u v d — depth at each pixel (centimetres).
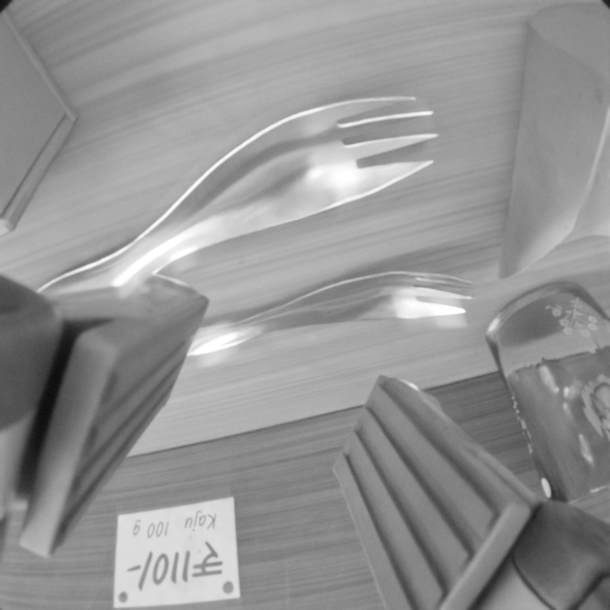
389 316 16.3
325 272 14.8
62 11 6.7
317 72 8.9
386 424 6.8
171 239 11.9
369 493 6.3
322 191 11.0
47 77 7.5
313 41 8.3
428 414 6.0
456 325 19.7
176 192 10.9
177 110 9.1
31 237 11.2
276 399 23.5
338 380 22.7
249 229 11.7
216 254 13.1
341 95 9.4
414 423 5.9
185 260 13.1
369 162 11.2
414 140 9.1
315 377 21.9
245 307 15.7
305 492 23.5
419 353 21.6
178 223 11.5
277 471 24.7
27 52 6.9
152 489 25.6
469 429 23.6
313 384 22.6
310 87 9.2
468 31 8.5
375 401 7.4
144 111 8.9
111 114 8.8
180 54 8.0
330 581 20.3
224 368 19.4
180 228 11.7
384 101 8.0
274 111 9.5
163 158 10.0
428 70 9.2
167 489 25.4
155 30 7.5
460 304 18.2
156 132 9.4
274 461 25.1
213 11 7.4
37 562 23.7
